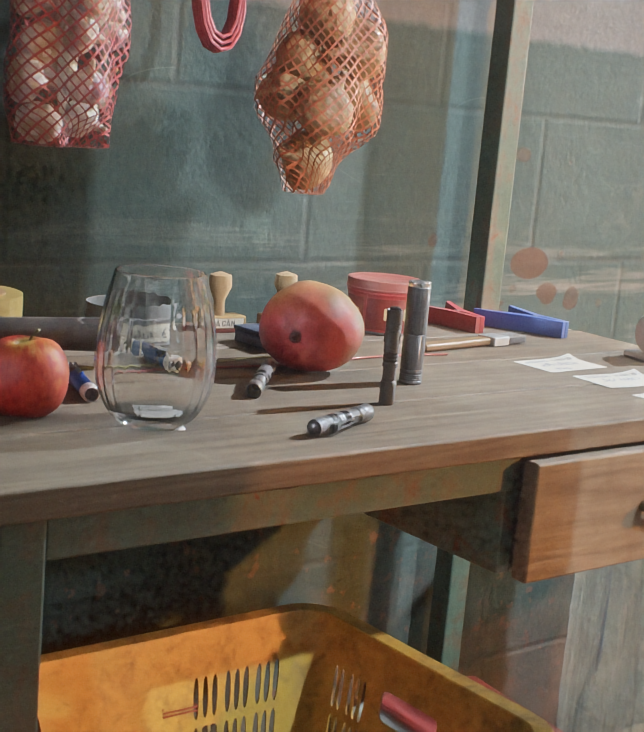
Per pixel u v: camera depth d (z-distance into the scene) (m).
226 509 0.973
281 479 0.984
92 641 1.590
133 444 0.986
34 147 1.415
